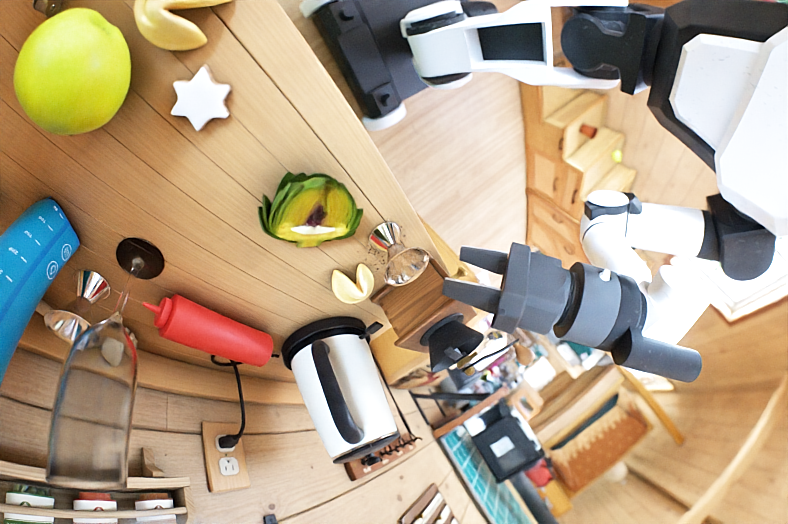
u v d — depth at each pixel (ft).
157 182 0.476
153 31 0.219
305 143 0.650
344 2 1.618
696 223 0.701
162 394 0.767
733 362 2.684
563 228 6.061
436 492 1.992
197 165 0.521
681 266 4.048
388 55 2.324
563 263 7.233
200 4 0.242
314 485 1.126
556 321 0.676
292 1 1.748
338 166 0.755
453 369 3.687
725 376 2.997
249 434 1.081
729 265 0.560
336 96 0.594
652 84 0.607
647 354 0.444
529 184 6.260
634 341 0.476
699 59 0.302
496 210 6.525
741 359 2.400
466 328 1.128
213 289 0.807
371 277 1.147
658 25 0.416
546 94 3.628
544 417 9.102
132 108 0.324
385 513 1.320
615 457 4.754
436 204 5.265
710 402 3.394
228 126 0.504
